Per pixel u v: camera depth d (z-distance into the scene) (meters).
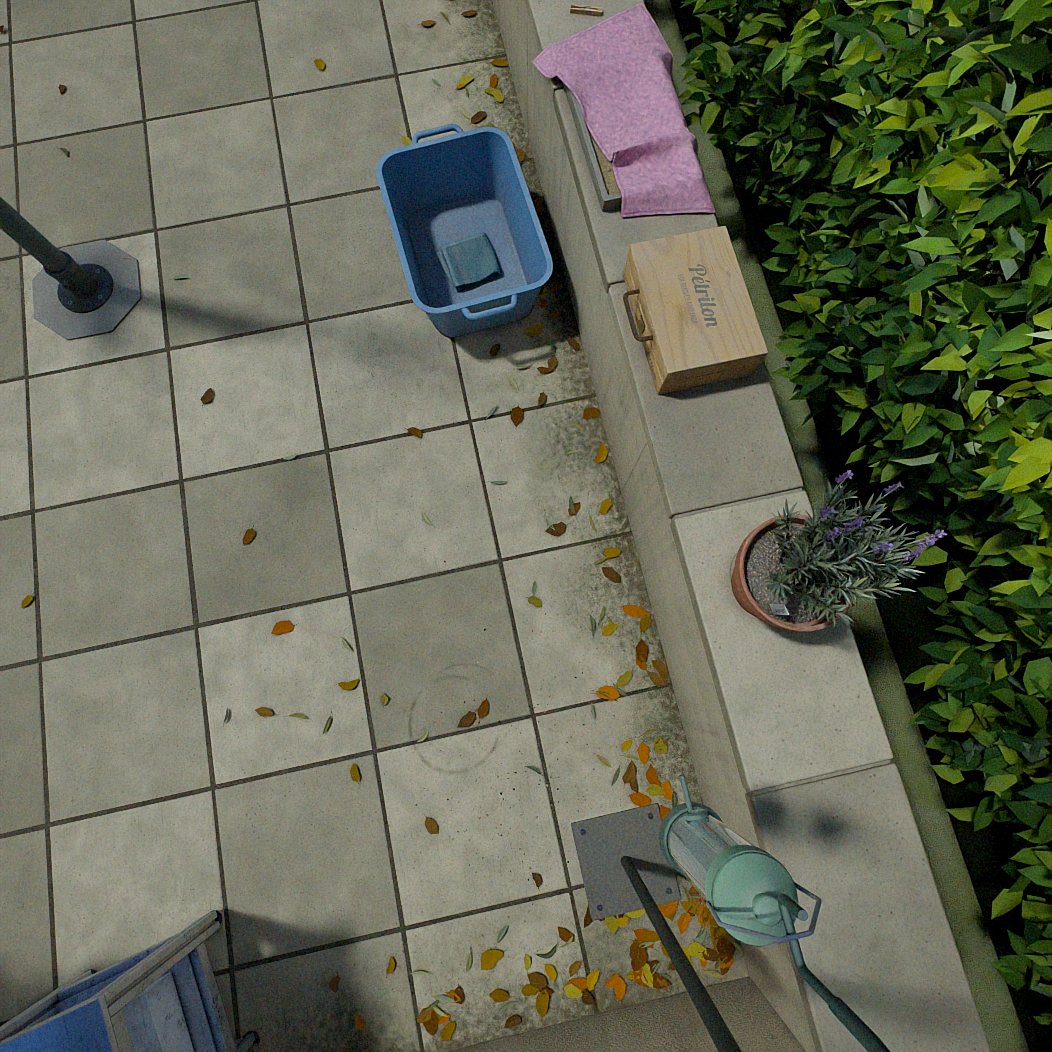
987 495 1.110
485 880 1.611
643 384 1.316
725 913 0.532
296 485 1.848
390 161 1.847
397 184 1.915
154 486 1.851
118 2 2.247
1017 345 0.939
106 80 2.172
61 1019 1.136
